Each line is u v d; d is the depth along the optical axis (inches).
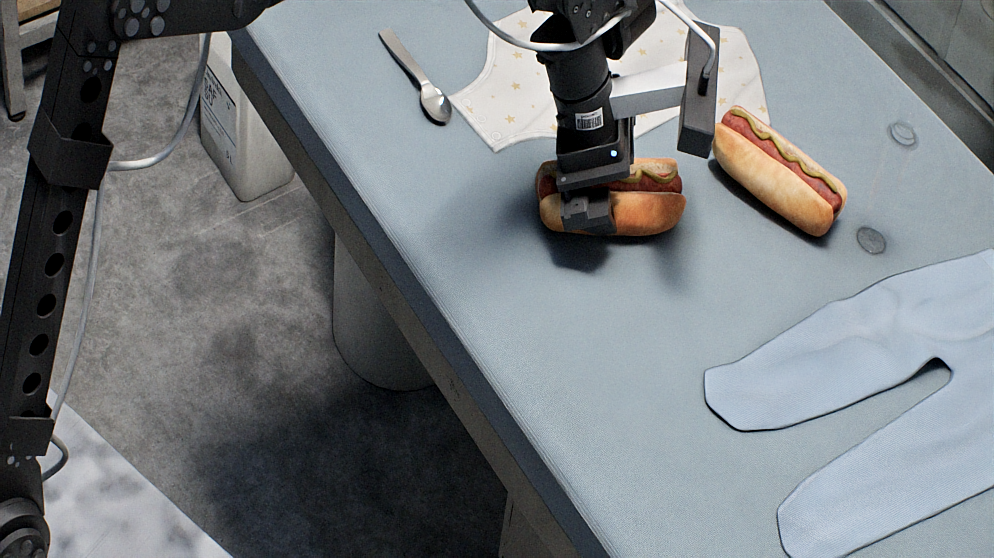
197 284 98.62
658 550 45.60
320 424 92.71
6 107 107.04
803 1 66.20
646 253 53.98
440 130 56.62
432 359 54.34
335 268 93.86
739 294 53.35
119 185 103.50
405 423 93.81
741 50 62.85
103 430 89.67
